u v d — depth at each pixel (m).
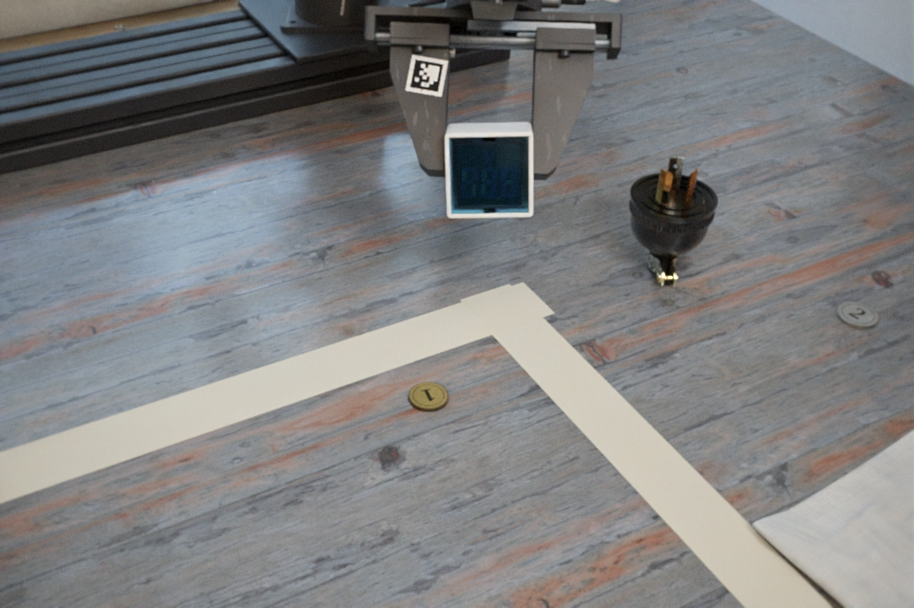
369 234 0.779
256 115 0.905
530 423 0.633
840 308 0.723
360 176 0.839
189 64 0.888
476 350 0.683
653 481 0.600
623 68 0.999
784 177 0.857
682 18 1.090
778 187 0.845
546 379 0.663
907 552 0.561
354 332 0.693
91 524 0.565
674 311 0.720
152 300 0.712
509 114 0.924
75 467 0.596
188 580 0.540
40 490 0.582
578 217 0.804
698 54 1.027
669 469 0.608
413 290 0.729
